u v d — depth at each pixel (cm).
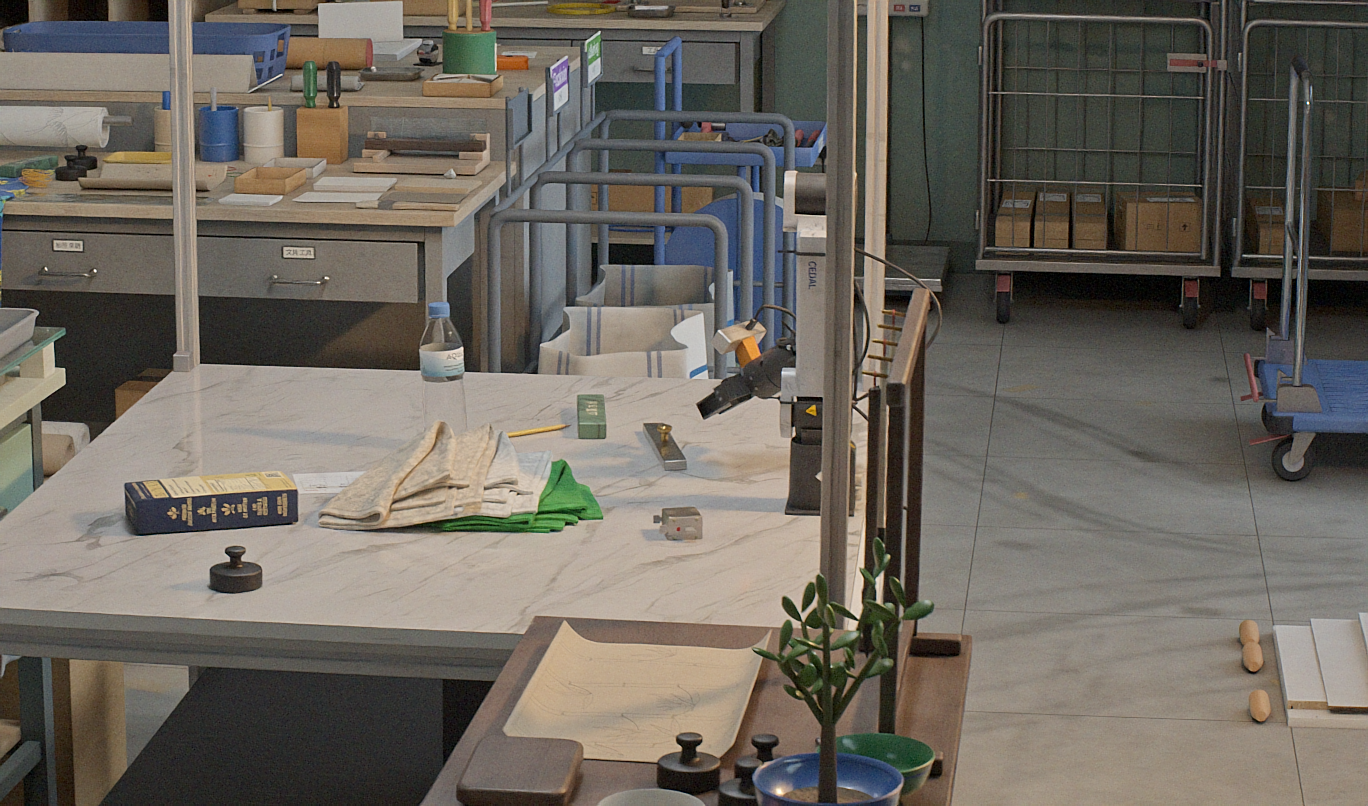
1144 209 833.5
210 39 665.9
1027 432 721.6
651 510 399.6
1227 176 875.6
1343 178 882.2
